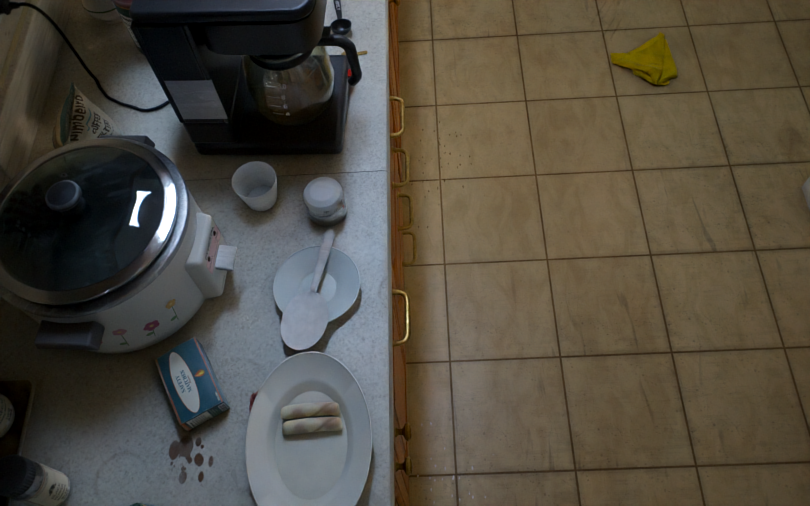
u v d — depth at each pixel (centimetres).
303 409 97.1
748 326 198.0
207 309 107.9
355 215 114.8
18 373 104.4
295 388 99.7
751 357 193.7
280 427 97.9
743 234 212.2
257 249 112.6
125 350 101.6
